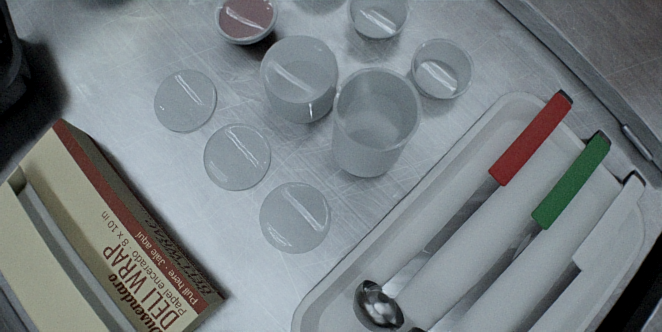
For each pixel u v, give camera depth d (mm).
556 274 404
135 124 440
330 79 392
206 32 460
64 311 344
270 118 440
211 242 416
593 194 419
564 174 404
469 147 418
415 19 461
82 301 346
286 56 397
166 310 345
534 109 423
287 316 402
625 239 404
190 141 436
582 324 375
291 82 392
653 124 402
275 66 395
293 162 431
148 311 344
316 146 434
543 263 406
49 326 341
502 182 404
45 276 350
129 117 442
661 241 474
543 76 448
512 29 459
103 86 449
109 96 447
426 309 399
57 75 453
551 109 412
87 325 342
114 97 446
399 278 396
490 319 396
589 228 412
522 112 431
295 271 410
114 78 451
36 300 345
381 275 406
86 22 466
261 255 413
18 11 473
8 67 456
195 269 397
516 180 423
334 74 392
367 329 396
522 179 423
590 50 418
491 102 442
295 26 460
